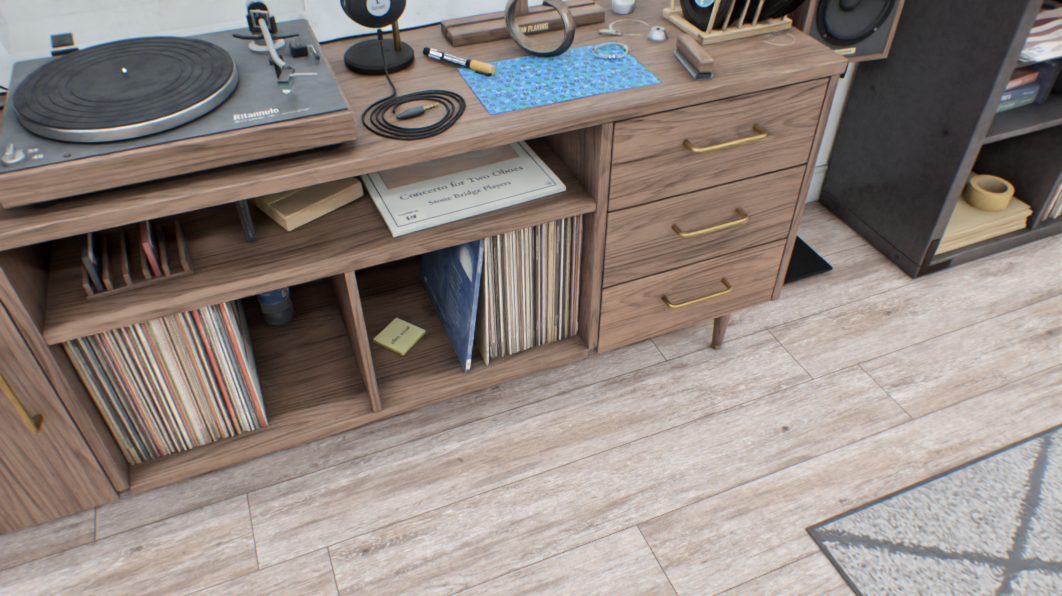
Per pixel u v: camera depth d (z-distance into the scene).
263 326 1.615
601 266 1.427
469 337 1.455
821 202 2.259
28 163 0.965
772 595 1.363
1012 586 1.367
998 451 1.590
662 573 1.395
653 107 1.240
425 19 1.510
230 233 1.267
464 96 1.241
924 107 1.832
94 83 1.078
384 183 1.362
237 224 1.286
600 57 1.338
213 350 1.267
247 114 1.058
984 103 1.681
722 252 1.533
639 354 1.810
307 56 1.197
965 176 1.812
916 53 1.814
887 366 1.778
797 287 1.988
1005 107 1.849
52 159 0.972
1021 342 1.835
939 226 1.899
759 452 1.597
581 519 1.480
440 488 1.534
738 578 1.387
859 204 2.116
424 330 1.592
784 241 1.587
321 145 1.084
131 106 1.025
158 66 1.118
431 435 1.633
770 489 1.529
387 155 1.110
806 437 1.625
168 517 1.487
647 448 1.605
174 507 1.504
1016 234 2.075
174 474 1.337
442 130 1.153
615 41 1.399
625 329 1.564
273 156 1.069
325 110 1.065
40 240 0.993
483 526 1.469
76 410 1.179
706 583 1.381
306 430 1.408
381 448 1.608
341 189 1.310
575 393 1.720
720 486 1.534
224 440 1.391
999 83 1.652
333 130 1.077
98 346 1.182
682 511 1.492
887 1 1.531
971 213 2.041
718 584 1.379
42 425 1.171
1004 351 1.812
